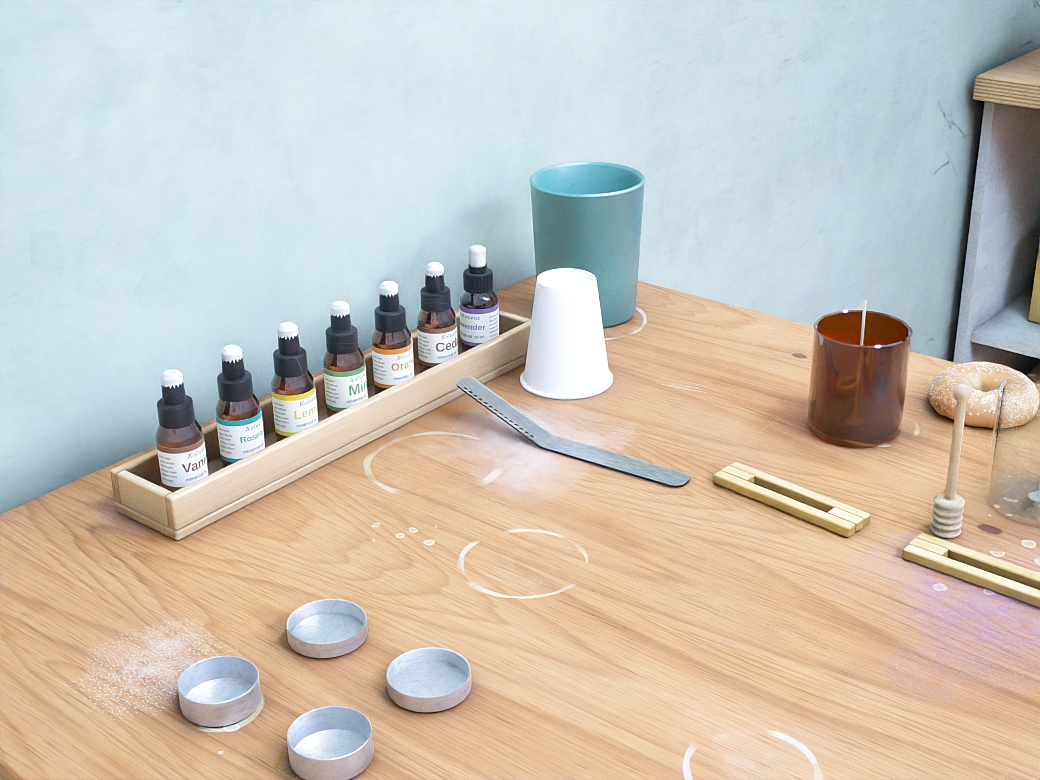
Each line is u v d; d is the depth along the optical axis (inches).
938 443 44.19
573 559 38.53
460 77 52.57
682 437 44.84
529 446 44.47
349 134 48.99
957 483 41.91
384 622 36.01
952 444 38.31
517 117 55.68
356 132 49.22
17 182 39.69
